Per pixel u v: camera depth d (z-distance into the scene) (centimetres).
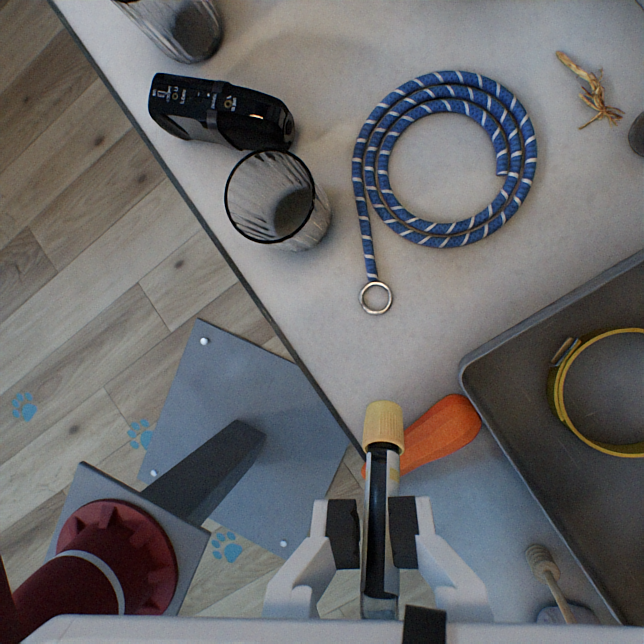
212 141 41.0
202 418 130.3
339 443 122.1
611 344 35.7
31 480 146.3
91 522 69.4
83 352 138.9
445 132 37.5
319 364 41.2
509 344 37.3
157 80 35.6
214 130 35.6
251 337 126.8
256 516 128.8
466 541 39.4
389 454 17.5
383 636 10.8
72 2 44.1
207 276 128.4
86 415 140.2
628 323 35.3
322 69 39.4
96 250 135.5
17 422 146.0
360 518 123.5
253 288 42.0
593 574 35.0
